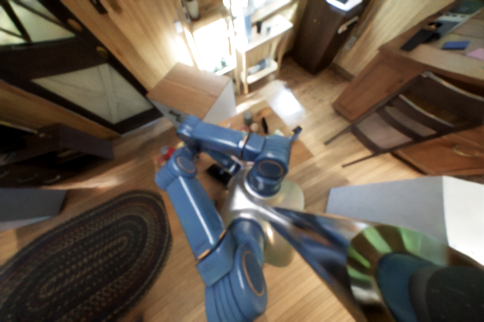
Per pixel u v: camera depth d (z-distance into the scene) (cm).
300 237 10.6
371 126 130.5
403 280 5.1
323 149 173.2
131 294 137.3
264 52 219.5
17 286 153.4
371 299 5.6
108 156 195.6
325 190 154.0
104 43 133.4
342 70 212.9
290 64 240.9
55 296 145.8
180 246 147.3
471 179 136.3
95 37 130.4
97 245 157.3
